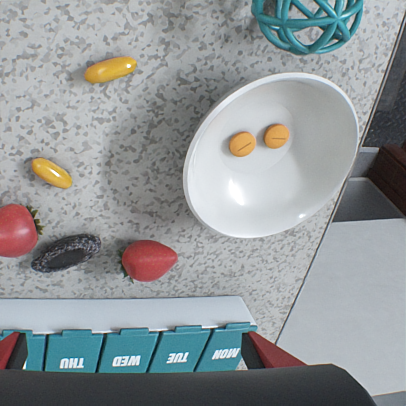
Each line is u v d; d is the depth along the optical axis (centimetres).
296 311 106.9
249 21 22.4
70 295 28.3
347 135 25.0
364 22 24.4
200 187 24.7
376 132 157.4
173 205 27.1
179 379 5.7
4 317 25.5
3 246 21.8
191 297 31.6
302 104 24.7
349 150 25.3
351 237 134.7
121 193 25.5
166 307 30.1
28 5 18.6
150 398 5.2
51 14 19.1
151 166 25.2
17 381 5.3
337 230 136.0
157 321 28.9
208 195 25.2
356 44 25.0
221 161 25.6
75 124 22.5
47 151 22.7
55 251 25.0
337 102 23.6
